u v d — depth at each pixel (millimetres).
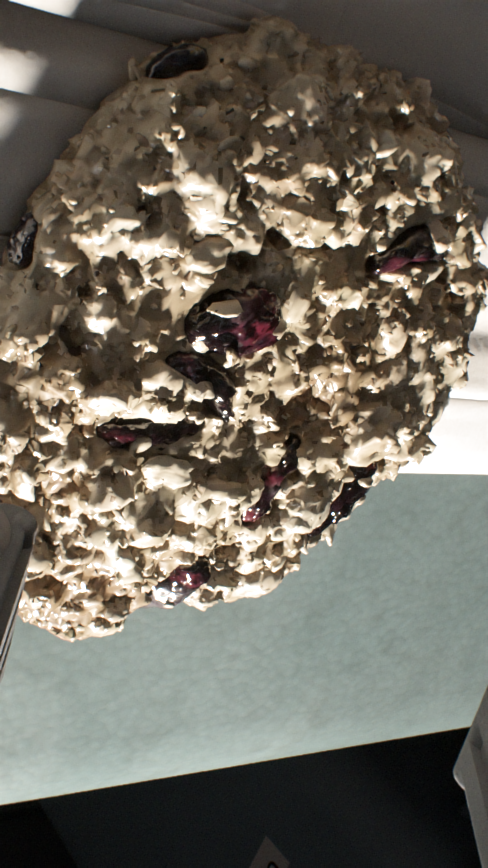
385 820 999
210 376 148
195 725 216
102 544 155
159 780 1172
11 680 186
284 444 162
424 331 165
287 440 165
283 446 162
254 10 144
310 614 216
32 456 144
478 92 169
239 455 157
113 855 1217
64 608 163
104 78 139
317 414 165
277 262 146
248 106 138
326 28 151
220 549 172
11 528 106
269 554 176
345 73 143
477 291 172
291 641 218
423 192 154
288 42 139
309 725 236
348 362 159
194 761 225
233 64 136
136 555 159
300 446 166
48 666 189
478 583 239
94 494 148
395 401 169
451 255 164
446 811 1016
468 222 163
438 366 174
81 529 154
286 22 140
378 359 164
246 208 142
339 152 143
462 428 206
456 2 159
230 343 146
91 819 1243
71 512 152
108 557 158
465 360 176
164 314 143
